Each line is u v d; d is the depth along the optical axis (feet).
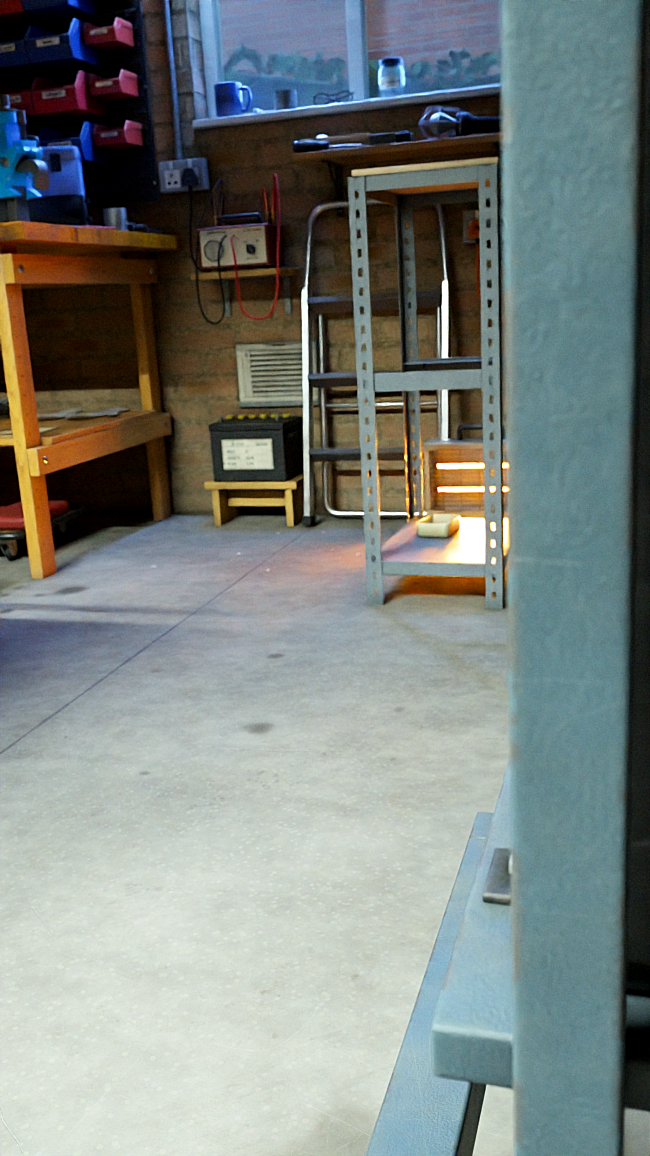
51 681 6.428
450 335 9.824
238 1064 3.094
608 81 0.720
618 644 0.821
